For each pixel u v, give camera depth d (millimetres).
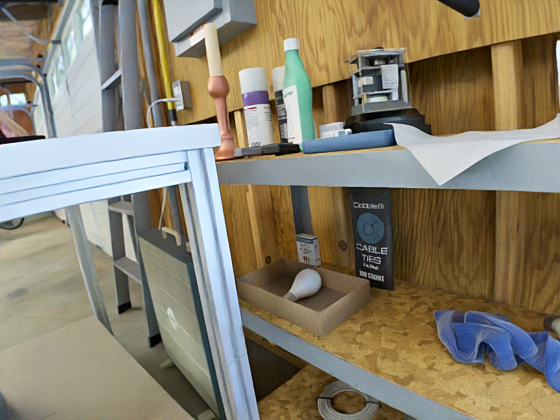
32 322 1793
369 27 685
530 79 569
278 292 788
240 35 1001
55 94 3481
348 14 714
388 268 720
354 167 423
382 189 690
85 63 2242
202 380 1012
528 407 364
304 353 598
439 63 690
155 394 815
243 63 1021
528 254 642
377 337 570
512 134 388
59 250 3464
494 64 539
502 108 548
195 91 1274
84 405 785
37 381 889
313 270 747
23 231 5045
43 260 3131
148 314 1437
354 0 694
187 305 936
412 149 355
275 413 857
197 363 999
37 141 322
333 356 540
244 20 903
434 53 600
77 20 2281
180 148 441
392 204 861
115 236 1755
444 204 758
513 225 577
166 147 427
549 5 441
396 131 437
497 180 302
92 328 1195
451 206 746
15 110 6616
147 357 1375
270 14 888
